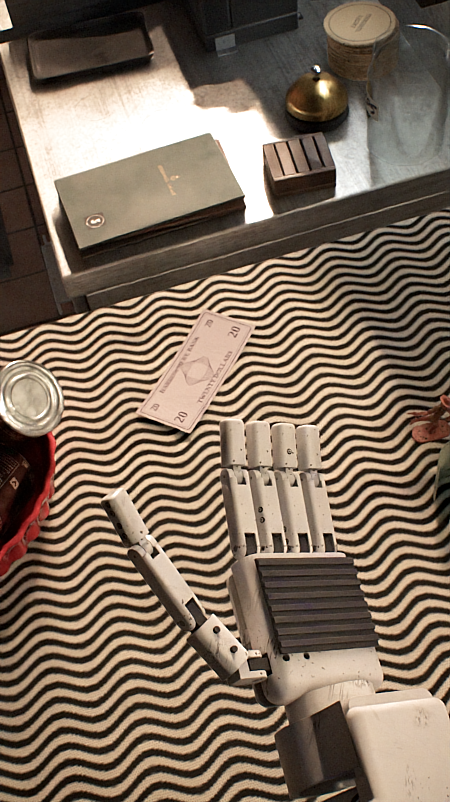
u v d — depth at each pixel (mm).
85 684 874
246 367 1060
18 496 919
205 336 1088
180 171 1206
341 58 1299
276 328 1087
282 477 615
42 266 2264
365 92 1299
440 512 938
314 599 571
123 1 1482
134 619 905
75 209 1185
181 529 954
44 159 1284
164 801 810
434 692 840
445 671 850
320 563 587
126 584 926
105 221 1168
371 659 572
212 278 1139
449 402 945
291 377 1047
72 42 1420
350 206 1205
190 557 936
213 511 962
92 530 963
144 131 1297
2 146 2525
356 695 535
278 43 1378
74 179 1217
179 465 997
